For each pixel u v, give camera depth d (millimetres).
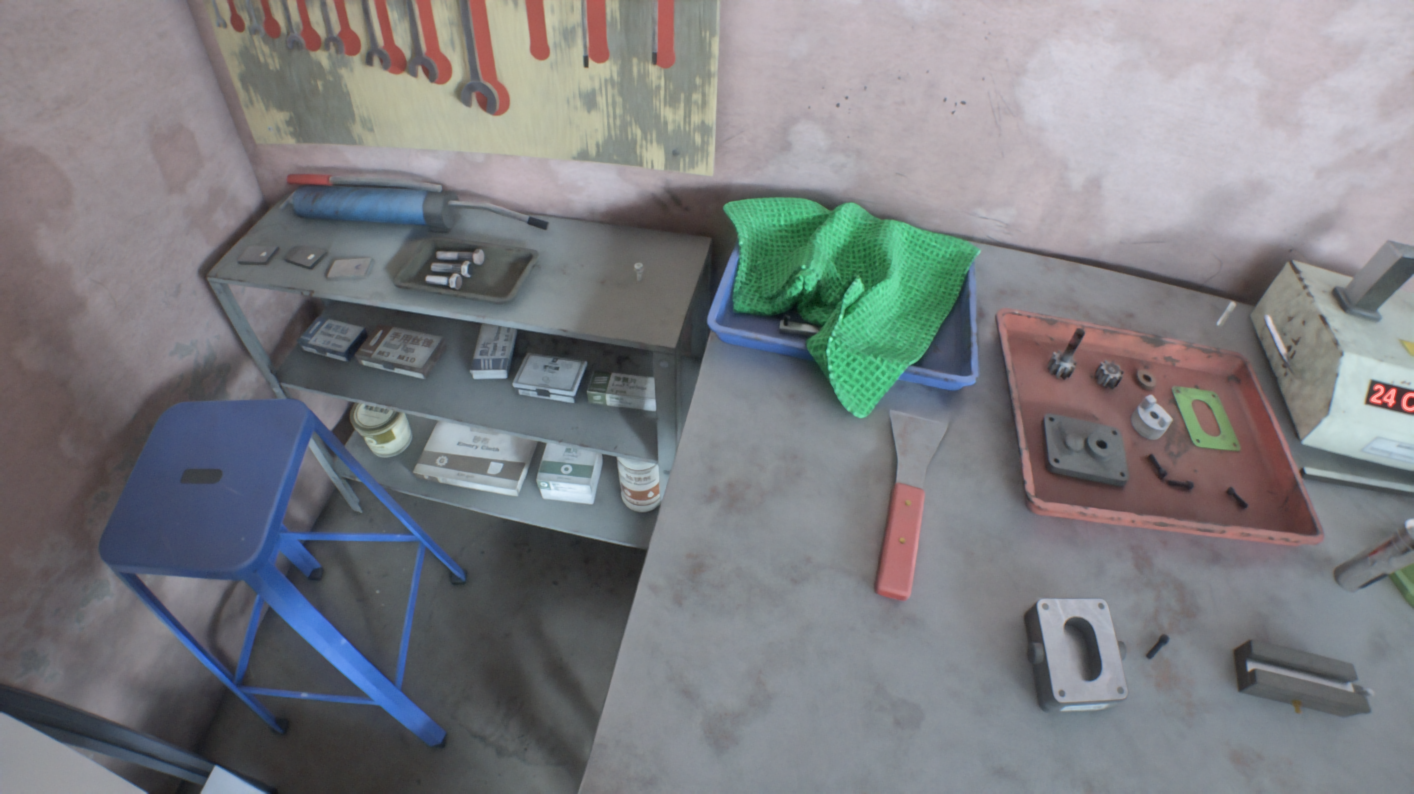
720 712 479
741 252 789
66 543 797
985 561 562
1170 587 539
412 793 1087
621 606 1357
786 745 462
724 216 972
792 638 518
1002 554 566
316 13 790
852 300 727
